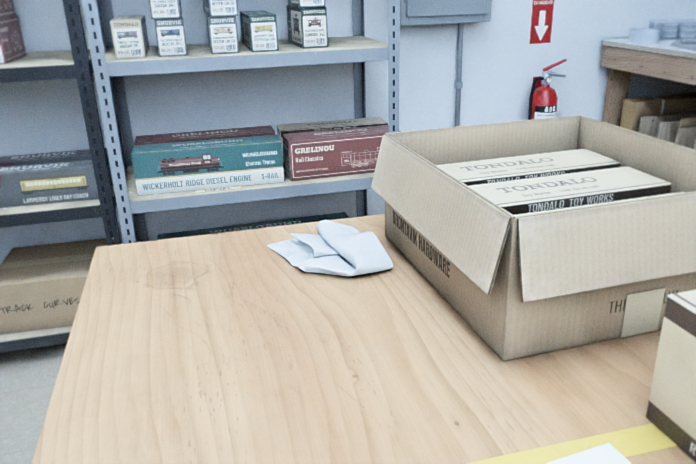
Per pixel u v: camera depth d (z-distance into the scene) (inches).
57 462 21.00
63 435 22.25
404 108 102.25
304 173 84.78
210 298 31.55
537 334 25.74
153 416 23.09
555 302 25.42
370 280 32.97
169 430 22.35
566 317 25.88
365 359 26.19
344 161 85.76
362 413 22.96
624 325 26.90
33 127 89.28
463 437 21.64
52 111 89.16
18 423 71.70
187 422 22.73
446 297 30.54
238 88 94.50
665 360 20.98
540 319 25.51
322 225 38.20
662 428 21.53
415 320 29.04
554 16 103.11
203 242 38.32
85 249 90.02
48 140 90.39
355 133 85.80
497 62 103.47
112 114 74.32
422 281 32.72
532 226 23.50
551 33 103.99
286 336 28.02
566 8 103.14
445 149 37.68
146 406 23.65
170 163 80.08
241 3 90.37
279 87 95.98
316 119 99.21
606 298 26.14
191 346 27.45
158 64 73.73
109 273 34.56
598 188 31.76
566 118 39.34
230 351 27.01
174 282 33.33
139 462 20.90
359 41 87.35
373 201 106.78
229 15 75.39
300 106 97.84
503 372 25.09
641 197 31.97
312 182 84.01
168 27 74.33
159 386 24.80
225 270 34.55
